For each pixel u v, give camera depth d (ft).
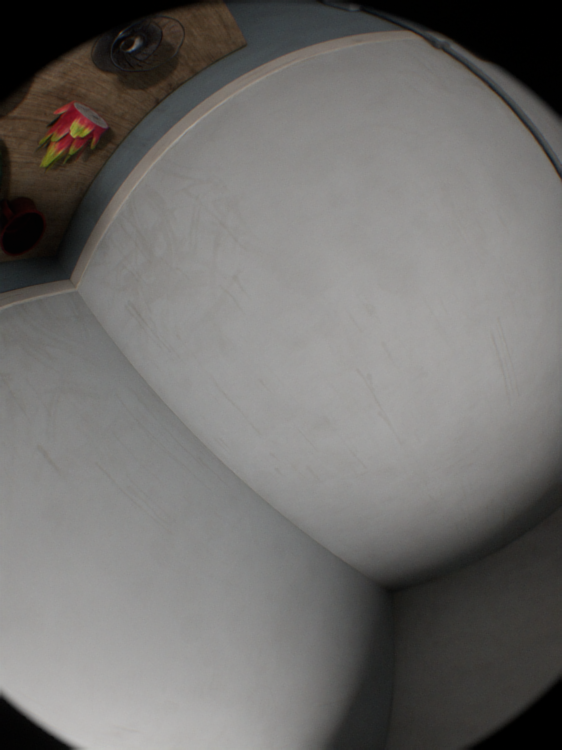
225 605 0.866
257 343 1.088
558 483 1.005
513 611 0.759
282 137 0.591
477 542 1.522
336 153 0.599
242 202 0.788
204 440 1.441
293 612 1.106
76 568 0.499
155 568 0.761
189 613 0.714
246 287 0.975
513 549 1.373
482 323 0.791
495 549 1.571
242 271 0.943
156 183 0.760
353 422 1.178
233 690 0.487
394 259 0.788
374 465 1.279
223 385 1.229
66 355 0.914
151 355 1.233
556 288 0.514
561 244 0.361
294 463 1.380
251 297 0.992
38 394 0.705
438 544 1.583
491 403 0.944
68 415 0.810
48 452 0.653
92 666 0.240
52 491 0.593
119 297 1.099
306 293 0.940
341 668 0.922
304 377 1.121
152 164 0.687
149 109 0.451
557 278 0.483
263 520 1.466
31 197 0.435
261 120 0.544
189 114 0.512
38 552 0.410
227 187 0.757
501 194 0.430
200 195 0.787
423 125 0.379
